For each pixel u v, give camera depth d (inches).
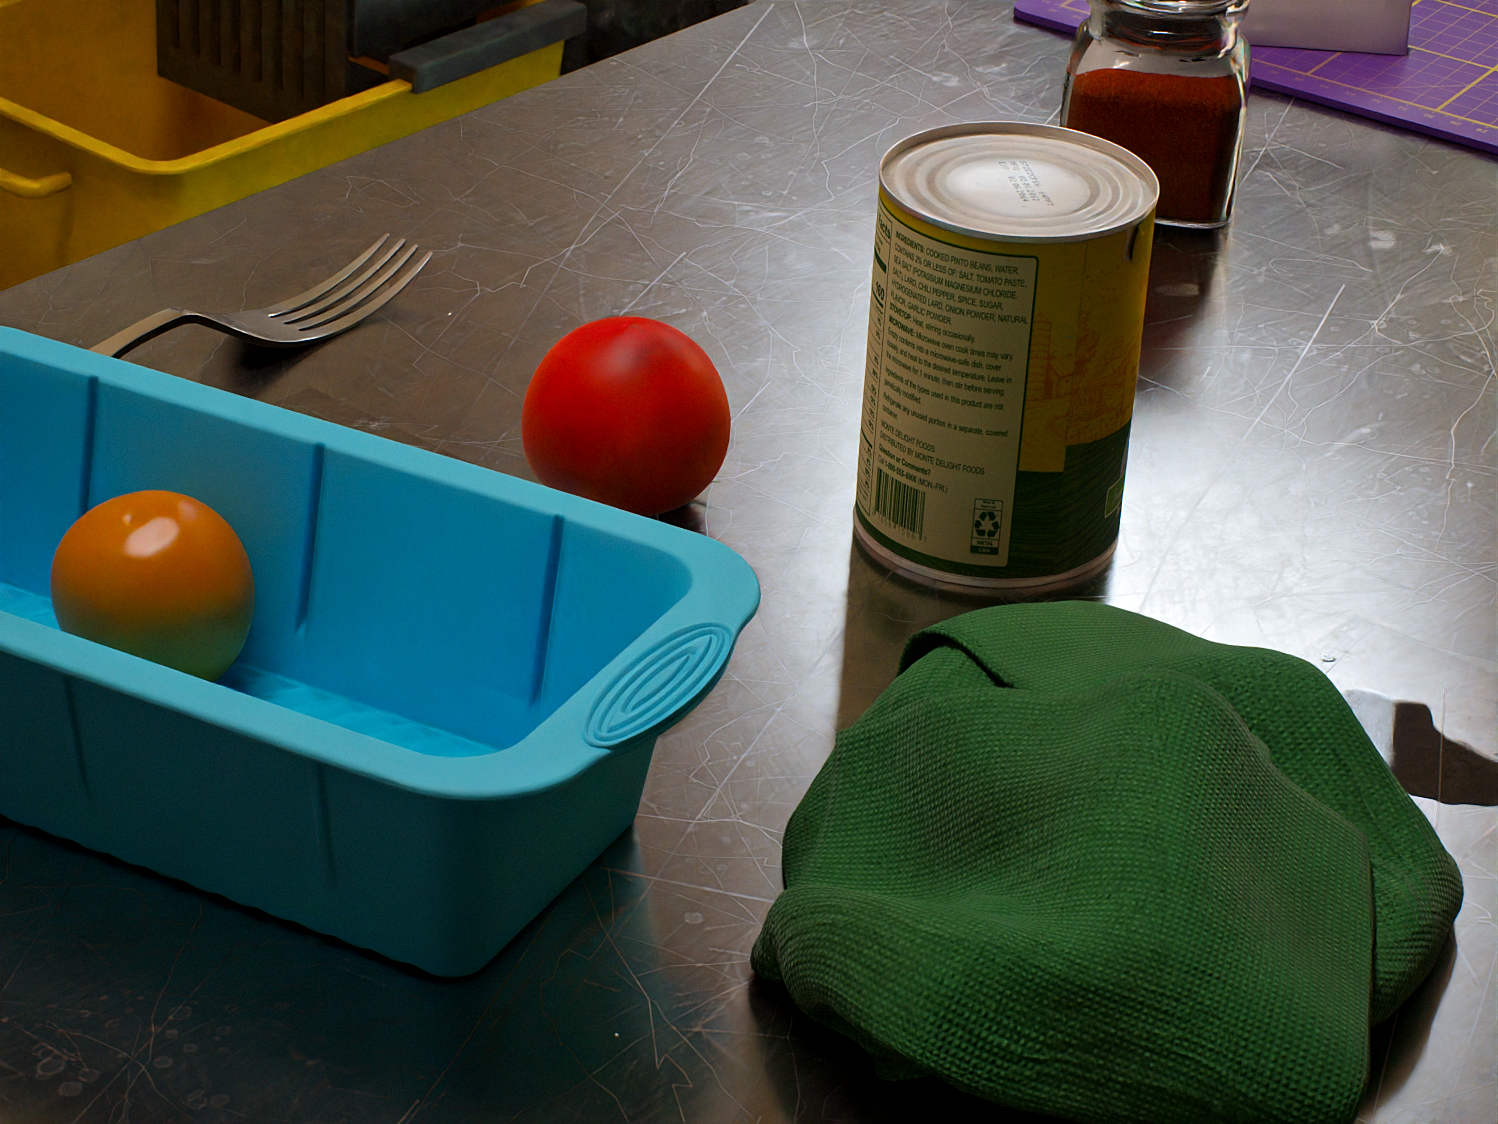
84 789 34.59
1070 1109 31.96
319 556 37.18
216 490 37.54
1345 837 34.35
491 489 36.24
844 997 32.31
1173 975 31.83
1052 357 39.17
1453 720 38.51
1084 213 39.26
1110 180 40.05
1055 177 40.08
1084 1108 31.93
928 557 40.42
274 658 37.72
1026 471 39.76
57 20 111.55
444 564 36.56
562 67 123.32
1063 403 39.49
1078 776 33.43
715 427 40.73
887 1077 32.48
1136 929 32.04
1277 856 33.57
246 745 33.12
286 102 109.57
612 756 32.45
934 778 34.72
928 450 39.87
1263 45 54.12
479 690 36.71
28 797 35.11
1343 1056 31.88
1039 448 39.66
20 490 38.64
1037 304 38.84
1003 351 39.08
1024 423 39.48
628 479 40.36
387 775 31.84
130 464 37.94
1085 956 31.94
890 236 39.40
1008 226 38.86
